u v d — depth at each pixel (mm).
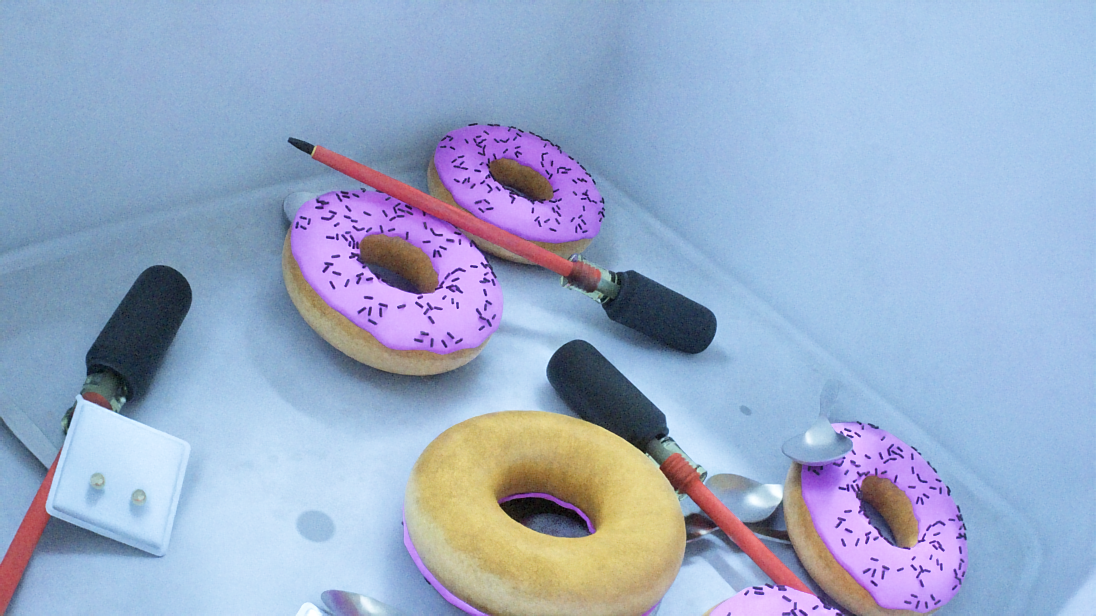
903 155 452
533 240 456
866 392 492
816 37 469
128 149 361
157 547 262
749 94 504
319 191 466
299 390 348
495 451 312
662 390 432
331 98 443
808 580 358
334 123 455
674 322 442
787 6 476
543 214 460
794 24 476
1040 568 406
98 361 289
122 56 331
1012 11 393
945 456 466
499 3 497
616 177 578
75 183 347
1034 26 387
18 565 225
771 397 459
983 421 449
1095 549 347
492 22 503
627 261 519
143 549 259
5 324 310
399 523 313
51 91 312
